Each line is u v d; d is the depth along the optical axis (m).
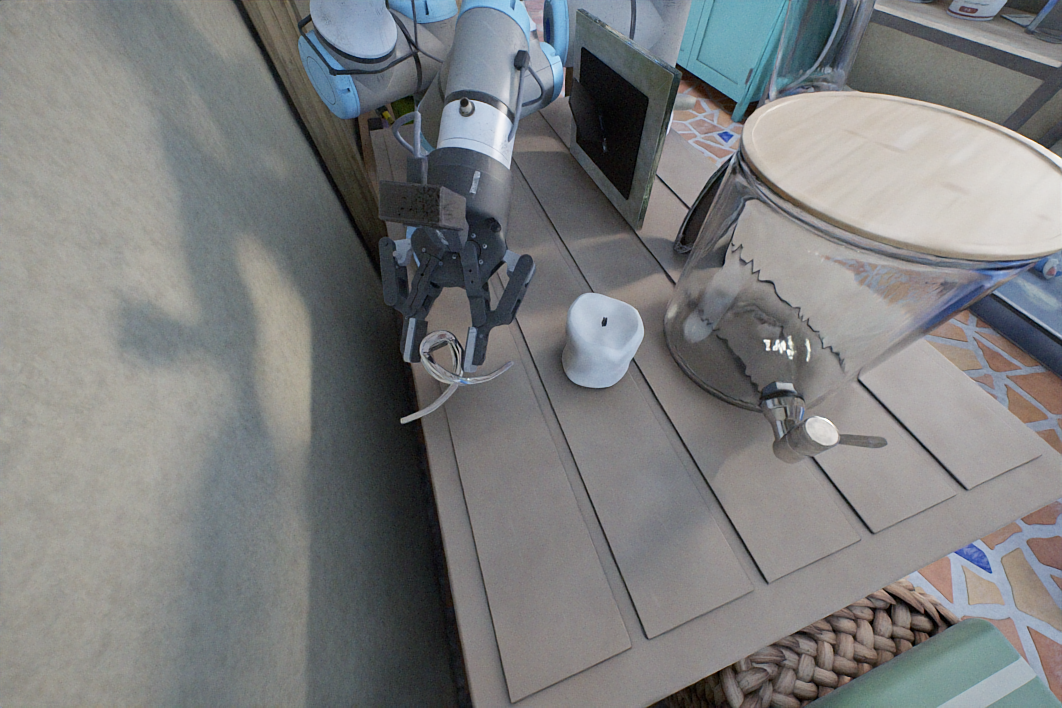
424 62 0.481
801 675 0.391
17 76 0.206
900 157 0.219
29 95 0.210
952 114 0.248
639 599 0.268
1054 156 0.214
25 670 0.141
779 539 0.288
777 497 0.306
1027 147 0.222
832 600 0.268
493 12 0.276
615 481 0.316
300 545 0.334
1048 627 0.688
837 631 0.416
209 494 0.251
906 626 0.413
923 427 0.338
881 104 0.259
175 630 0.202
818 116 0.250
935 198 0.196
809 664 0.395
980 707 0.346
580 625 0.260
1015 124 1.000
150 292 0.253
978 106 1.287
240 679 0.232
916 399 0.354
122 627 0.177
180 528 0.223
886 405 0.351
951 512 0.300
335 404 0.502
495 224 0.293
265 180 0.494
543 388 0.373
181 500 0.229
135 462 0.207
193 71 0.395
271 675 0.257
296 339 0.446
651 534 0.292
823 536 0.289
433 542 0.790
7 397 0.160
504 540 0.292
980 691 0.352
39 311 0.182
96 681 0.162
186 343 0.271
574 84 0.384
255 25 0.599
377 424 0.657
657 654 0.253
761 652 0.399
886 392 0.359
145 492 0.208
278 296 0.433
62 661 0.153
